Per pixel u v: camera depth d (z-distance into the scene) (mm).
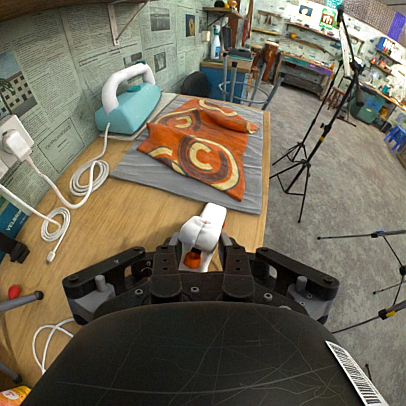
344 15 1433
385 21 1029
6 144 151
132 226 261
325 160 1595
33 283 188
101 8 219
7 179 199
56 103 252
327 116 2346
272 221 1155
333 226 1125
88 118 354
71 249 231
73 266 215
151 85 436
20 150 174
